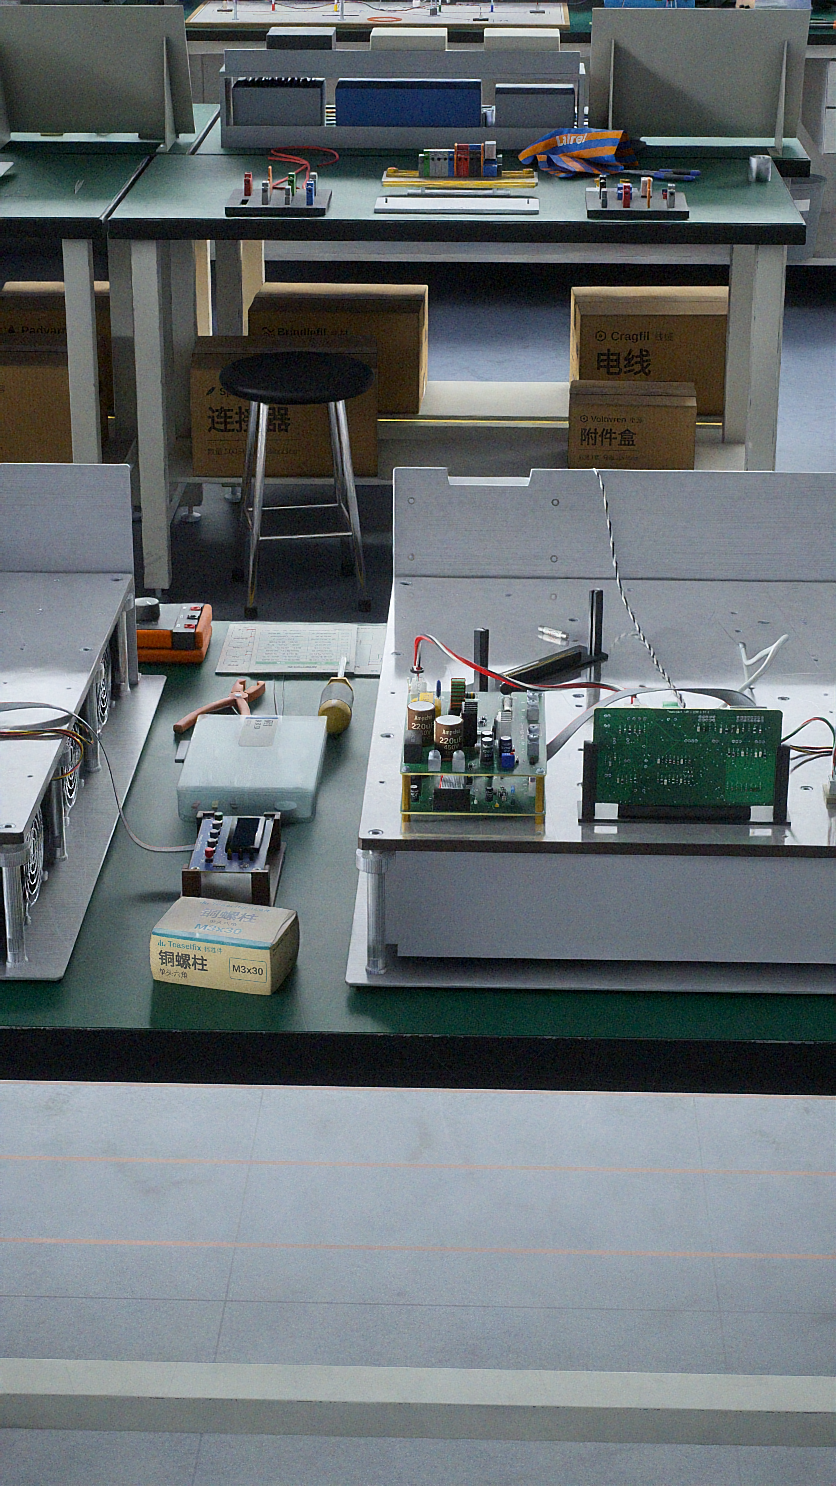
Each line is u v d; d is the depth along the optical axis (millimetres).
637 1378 2542
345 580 5386
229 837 2169
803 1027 1944
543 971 2005
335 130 5607
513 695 2110
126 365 5625
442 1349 2922
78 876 2162
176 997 1986
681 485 2474
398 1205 3196
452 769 1964
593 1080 1941
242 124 5622
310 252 7632
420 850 1955
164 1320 2973
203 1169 3272
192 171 5361
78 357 5053
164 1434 2781
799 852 1945
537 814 1971
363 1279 3049
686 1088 1941
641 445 5393
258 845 2154
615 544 2499
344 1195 3217
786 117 5625
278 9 7623
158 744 2453
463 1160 3293
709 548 2497
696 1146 3325
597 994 1992
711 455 5552
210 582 5373
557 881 1976
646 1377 2544
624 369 5803
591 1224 3158
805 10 5418
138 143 5677
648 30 5468
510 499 2486
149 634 2636
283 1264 3078
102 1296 3017
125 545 2517
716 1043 1926
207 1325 2964
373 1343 2933
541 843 1949
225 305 5720
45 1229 3146
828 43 7259
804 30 5455
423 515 2495
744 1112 3403
